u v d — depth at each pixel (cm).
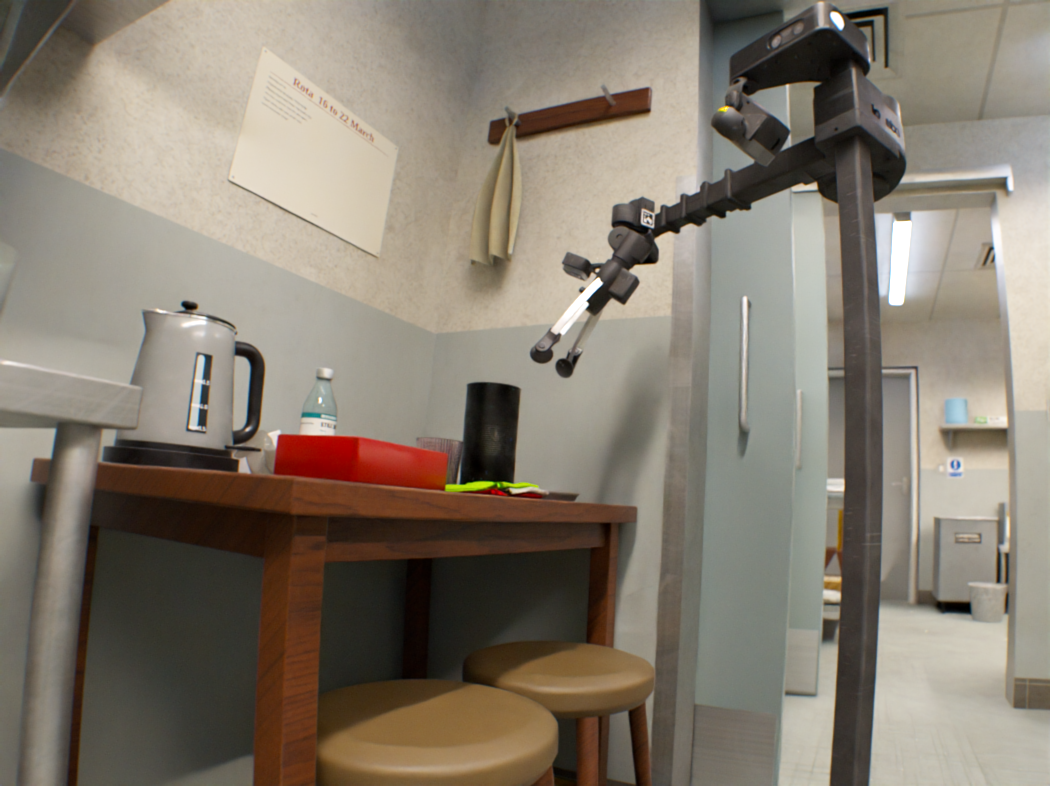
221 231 103.3
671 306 140.9
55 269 77.6
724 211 108.3
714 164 160.8
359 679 133.6
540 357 104.9
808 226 266.1
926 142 257.5
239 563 106.7
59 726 45.4
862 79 79.7
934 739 183.5
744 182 100.0
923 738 184.8
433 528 77.5
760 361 148.3
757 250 152.9
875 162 85.8
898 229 349.8
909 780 153.1
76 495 48.0
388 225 145.5
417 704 74.6
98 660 81.9
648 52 155.1
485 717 72.6
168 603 93.2
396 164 147.1
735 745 135.3
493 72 173.6
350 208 132.9
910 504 522.5
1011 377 233.5
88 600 74.3
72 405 45.5
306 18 117.8
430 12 155.8
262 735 53.7
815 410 253.1
